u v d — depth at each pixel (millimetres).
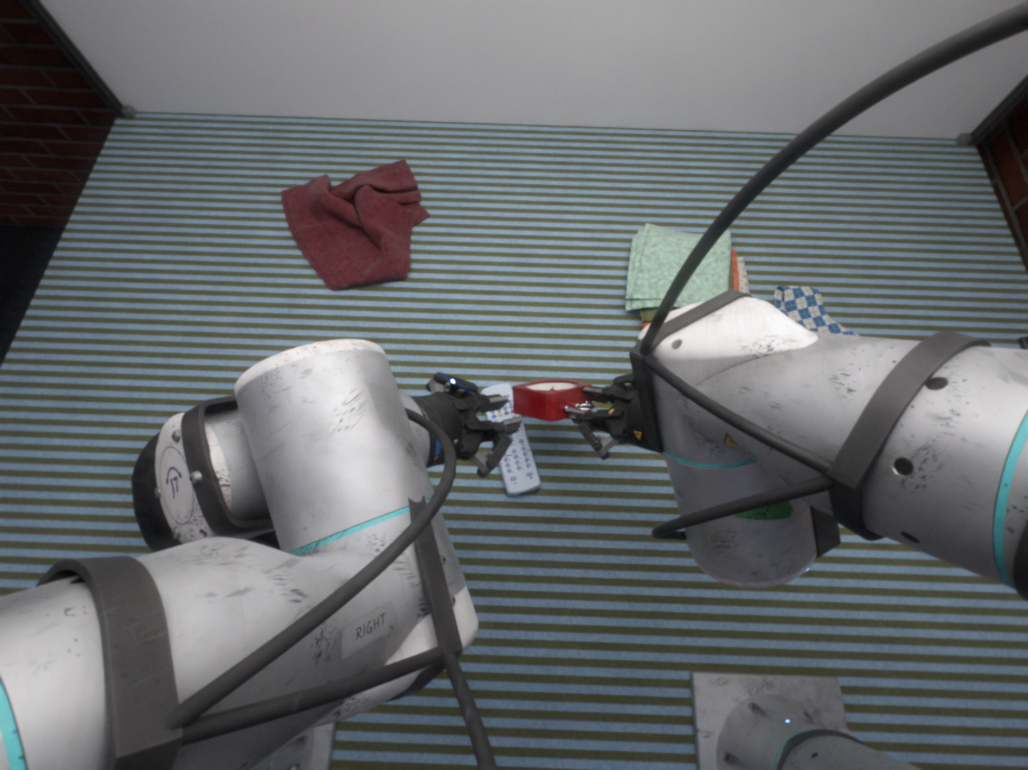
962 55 153
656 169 1092
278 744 223
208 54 1013
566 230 1028
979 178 1092
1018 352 223
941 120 1093
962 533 212
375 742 697
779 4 894
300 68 1034
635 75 1023
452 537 800
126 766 155
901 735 706
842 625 758
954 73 997
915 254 1014
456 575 322
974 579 784
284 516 300
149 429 862
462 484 832
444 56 1001
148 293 963
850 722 711
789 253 1012
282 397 303
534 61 1004
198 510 334
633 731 704
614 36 954
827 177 1088
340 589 216
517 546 796
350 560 279
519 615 758
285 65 1029
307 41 983
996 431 201
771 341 305
